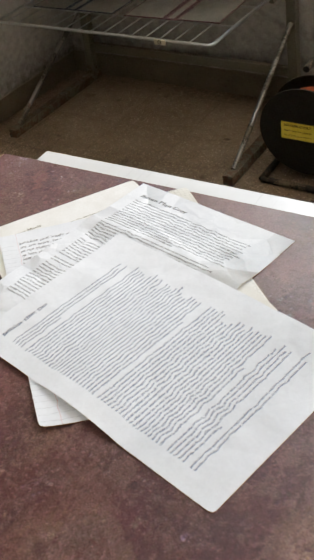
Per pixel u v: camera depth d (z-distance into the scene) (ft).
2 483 2.156
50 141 8.848
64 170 3.571
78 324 2.647
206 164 7.906
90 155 8.431
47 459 2.202
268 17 8.527
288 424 2.174
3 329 2.694
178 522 1.972
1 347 2.617
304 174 7.475
